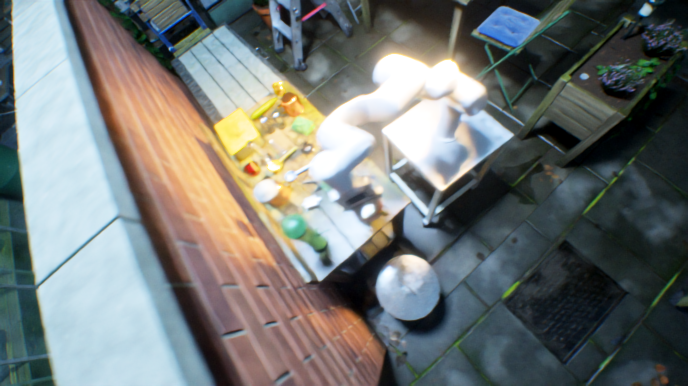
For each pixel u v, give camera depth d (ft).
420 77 2.040
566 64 6.578
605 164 5.517
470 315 5.015
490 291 5.096
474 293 5.153
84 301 1.095
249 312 1.811
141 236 1.286
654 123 5.614
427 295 4.085
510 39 5.155
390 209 3.295
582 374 4.336
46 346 6.459
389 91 1.959
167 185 2.126
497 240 5.408
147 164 2.085
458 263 5.396
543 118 6.169
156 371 0.930
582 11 7.104
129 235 1.215
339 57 8.133
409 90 2.006
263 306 2.051
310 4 9.417
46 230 1.294
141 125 2.548
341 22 7.911
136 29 7.046
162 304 1.093
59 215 1.312
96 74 2.432
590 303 4.691
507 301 4.974
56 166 1.461
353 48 8.163
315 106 7.598
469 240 5.515
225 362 1.274
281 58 8.620
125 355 0.974
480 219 5.623
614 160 5.508
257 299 2.052
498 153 4.170
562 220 5.298
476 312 5.014
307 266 3.137
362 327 4.500
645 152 5.434
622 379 4.186
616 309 4.568
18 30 2.396
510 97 6.536
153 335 0.982
